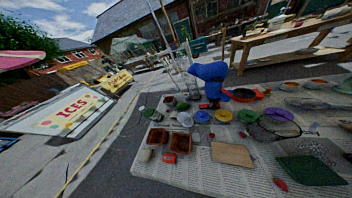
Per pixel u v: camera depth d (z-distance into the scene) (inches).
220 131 14.98
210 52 140.14
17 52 74.11
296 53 56.06
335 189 7.91
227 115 15.17
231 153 11.76
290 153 10.52
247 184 9.59
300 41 80.30
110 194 30.12
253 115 13.32
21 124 41.31
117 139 49.33
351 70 41.41
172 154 13.82
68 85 134.41
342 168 8.67
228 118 14.68
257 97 17.09
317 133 11.24
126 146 43.86
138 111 65.58
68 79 136.12
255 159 10.98
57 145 60.98
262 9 170.43
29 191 39.63
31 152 63.28
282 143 11.45
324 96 14.63
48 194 36.14
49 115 49.06
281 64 60.88
